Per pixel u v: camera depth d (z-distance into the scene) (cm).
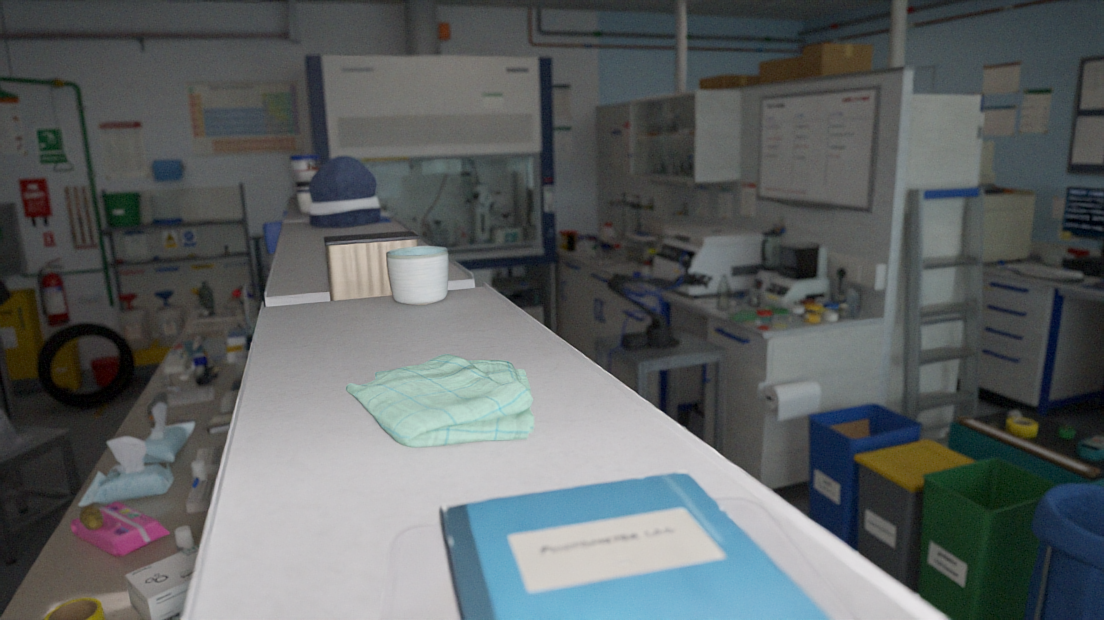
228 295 579.3
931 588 256.0
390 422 52.9
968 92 532.0
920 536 266.9
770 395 318.1
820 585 34.5
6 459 306.0
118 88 524.1
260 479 47.5
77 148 523.5
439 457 50.3
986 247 465.4
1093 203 425.7
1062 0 455.9
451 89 519.4
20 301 514.6
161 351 545.5
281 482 47.0
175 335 548.4
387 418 53.7
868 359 343.8
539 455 50.3
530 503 40.0
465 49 601.1
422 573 36.4
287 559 38.1
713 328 366.0
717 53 677.5
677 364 330.9
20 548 321.2
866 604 33.1
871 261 345.9
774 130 405.8
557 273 591.9
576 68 635.9
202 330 343.7
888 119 326.7
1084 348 436.2
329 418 58.0
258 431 55.6
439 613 33.2
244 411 60.0
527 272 650.0
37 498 369.1
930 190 328.2
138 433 223.0
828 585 34.4
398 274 96.6
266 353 77.0
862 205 346.5
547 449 51.2
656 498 40.2
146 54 525.4
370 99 502.6
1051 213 479.9
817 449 309.3
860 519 288.1
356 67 495.0
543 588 32.3
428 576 36.1
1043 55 472.8
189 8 528.3
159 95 534.1
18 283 529.0
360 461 50.0
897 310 345.8
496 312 93.0
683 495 40.4
